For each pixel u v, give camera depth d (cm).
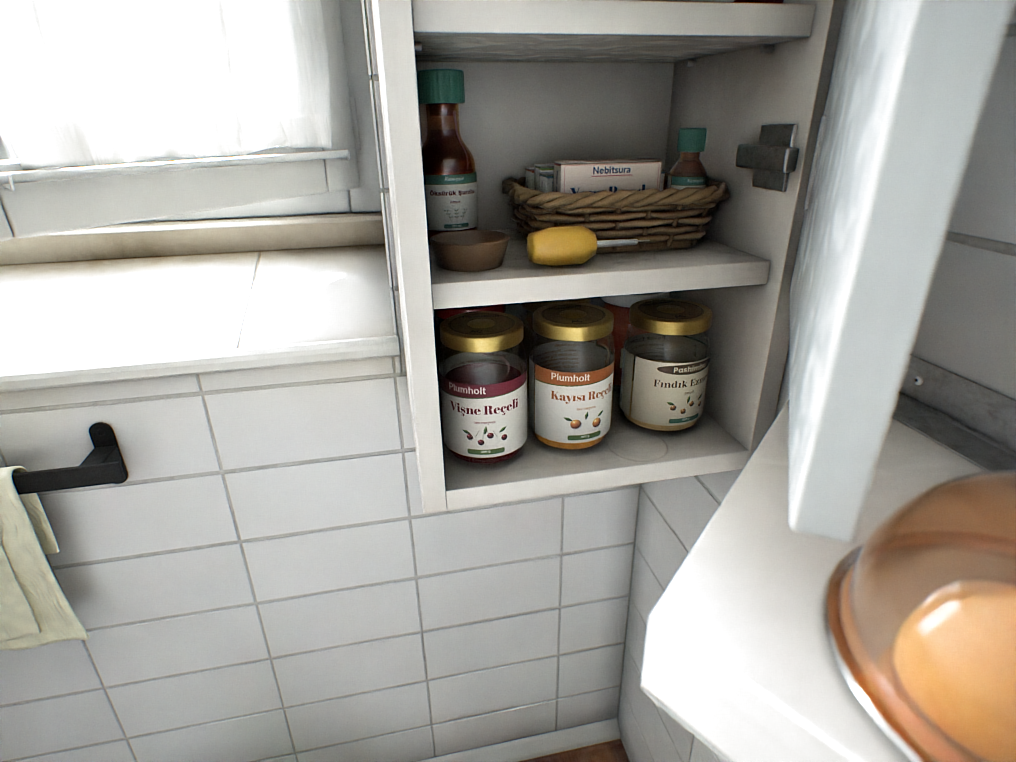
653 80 54.5
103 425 59.1
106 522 63.8
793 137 39.5
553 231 40.6
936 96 12.6
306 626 75.4
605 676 91.9
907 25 12.4
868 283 14.5
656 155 57.4
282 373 61.1
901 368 14.9
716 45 41.0
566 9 33.7
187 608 70.5
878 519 24.6
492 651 84.4
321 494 68.0
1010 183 28.2
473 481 44.9
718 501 58.3
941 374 32.5
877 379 15.2
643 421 50.7
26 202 44.8
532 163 55.3
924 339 33.6
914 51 12.4
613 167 43.8
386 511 70.8
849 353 15.3
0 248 68.8
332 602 74.7
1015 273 28.4
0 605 58.9
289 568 71.2
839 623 19.2
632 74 53.9
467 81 51.3
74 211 47.7
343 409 64.2
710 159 49.9
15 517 56.3
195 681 75.3
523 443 47.4
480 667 85.2
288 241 75.2
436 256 42.4
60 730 73.9
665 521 71.0
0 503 55.3
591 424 47.0
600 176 43.8
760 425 47.6
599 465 46.7
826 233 22.0
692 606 20.4
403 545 73.4
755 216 44.6
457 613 80.0
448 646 82.2
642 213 44.6
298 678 78.7
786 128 39.9
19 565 58.5
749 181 45.0
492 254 41.2
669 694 20.6
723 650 18.7
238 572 70.0
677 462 47.4
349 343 60.9
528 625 83.8
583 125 54.8
